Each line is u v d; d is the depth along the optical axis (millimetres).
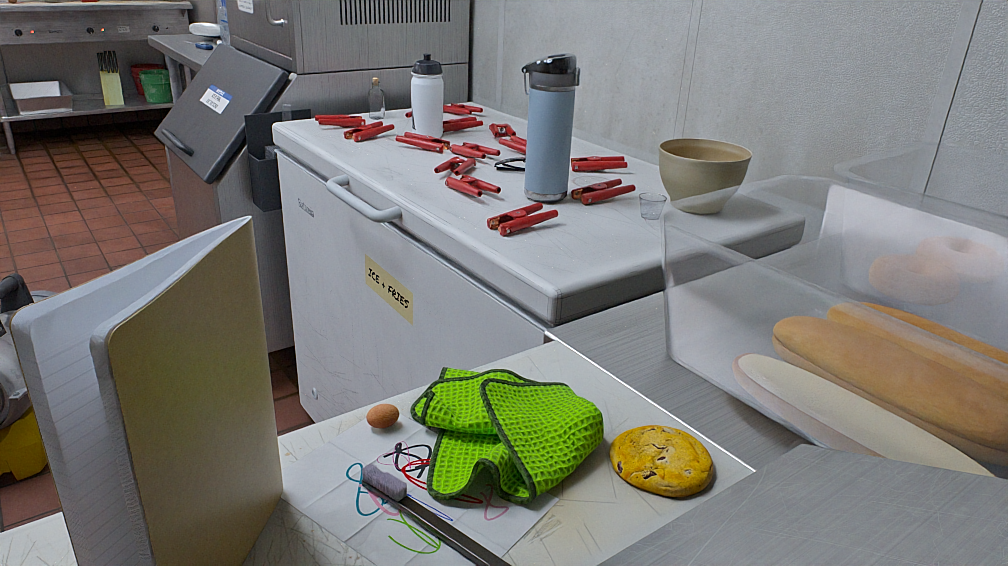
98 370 311
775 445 622
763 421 653
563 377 673
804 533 391
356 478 536
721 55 1487
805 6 1319
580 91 1852
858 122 1287
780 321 751
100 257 3063
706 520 428
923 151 1206
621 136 1769
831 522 397
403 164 1492
